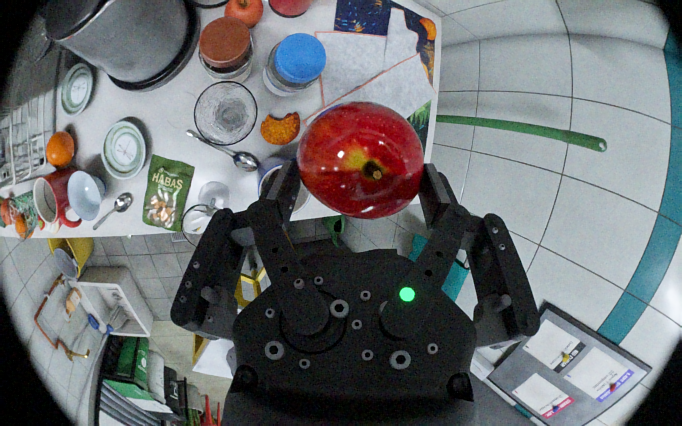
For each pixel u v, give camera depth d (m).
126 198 0.235
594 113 0.245
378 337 0.052
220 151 0.300
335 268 0.071
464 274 0.559
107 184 0.210
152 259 0.949
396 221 0.969
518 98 0.429
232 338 0.052
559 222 0.359
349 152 0.098
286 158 0.345
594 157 0.265
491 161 0.539
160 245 0.965
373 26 0.353
